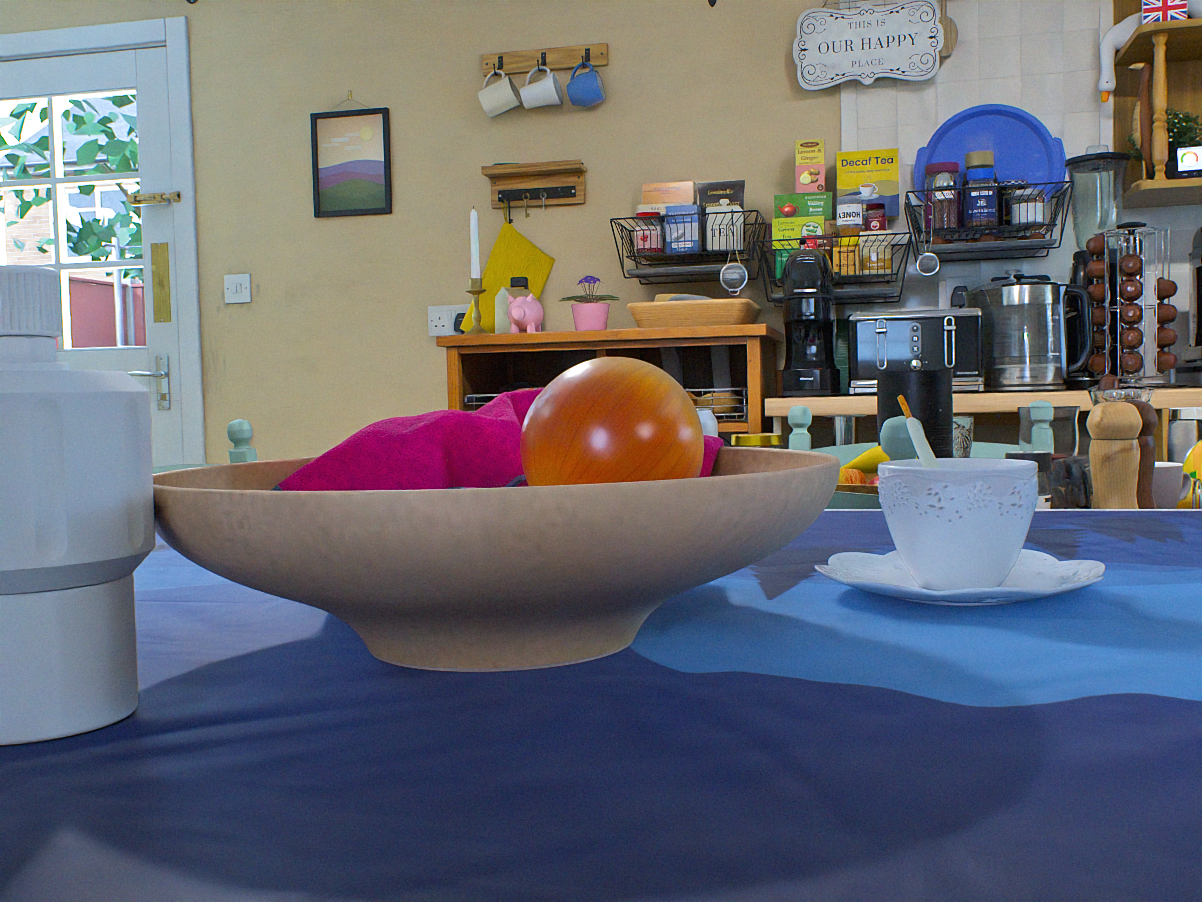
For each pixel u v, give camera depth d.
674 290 3.248
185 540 0.421
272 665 0.485
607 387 0.493
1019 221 2.815
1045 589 0.546
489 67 3.319
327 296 3.479
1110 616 0.545
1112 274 2.778
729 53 3.186
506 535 0.375
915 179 3.052
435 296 3.404
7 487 0.368
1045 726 0.373
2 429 0.367
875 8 3.025
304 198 3.481
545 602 0.413
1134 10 2.942
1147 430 1.271
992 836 0.283
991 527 0.571
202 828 0.301
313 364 3.499
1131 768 0.331
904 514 0.586
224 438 3.575
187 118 3.536
